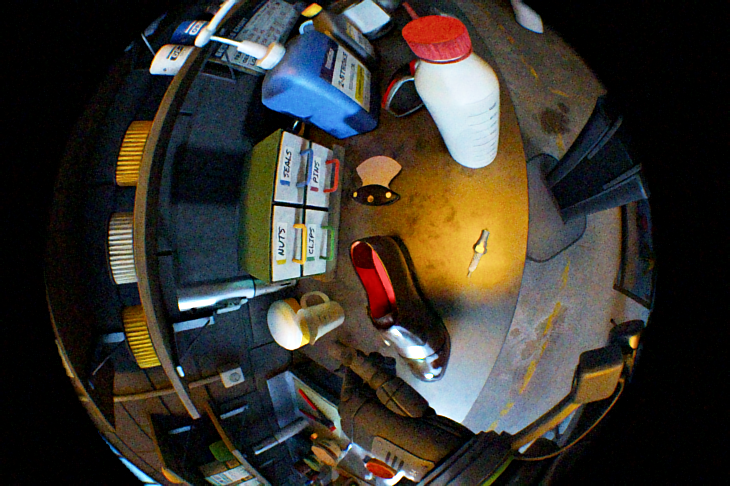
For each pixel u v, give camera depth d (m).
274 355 0.676
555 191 0.444
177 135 0.297
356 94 0.267
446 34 0.053
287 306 0.489
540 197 0.534
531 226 0.582
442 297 0.299
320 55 0.185
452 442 0.054
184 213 0.378
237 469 0.269
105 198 0.160
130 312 0.164
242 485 0.250
